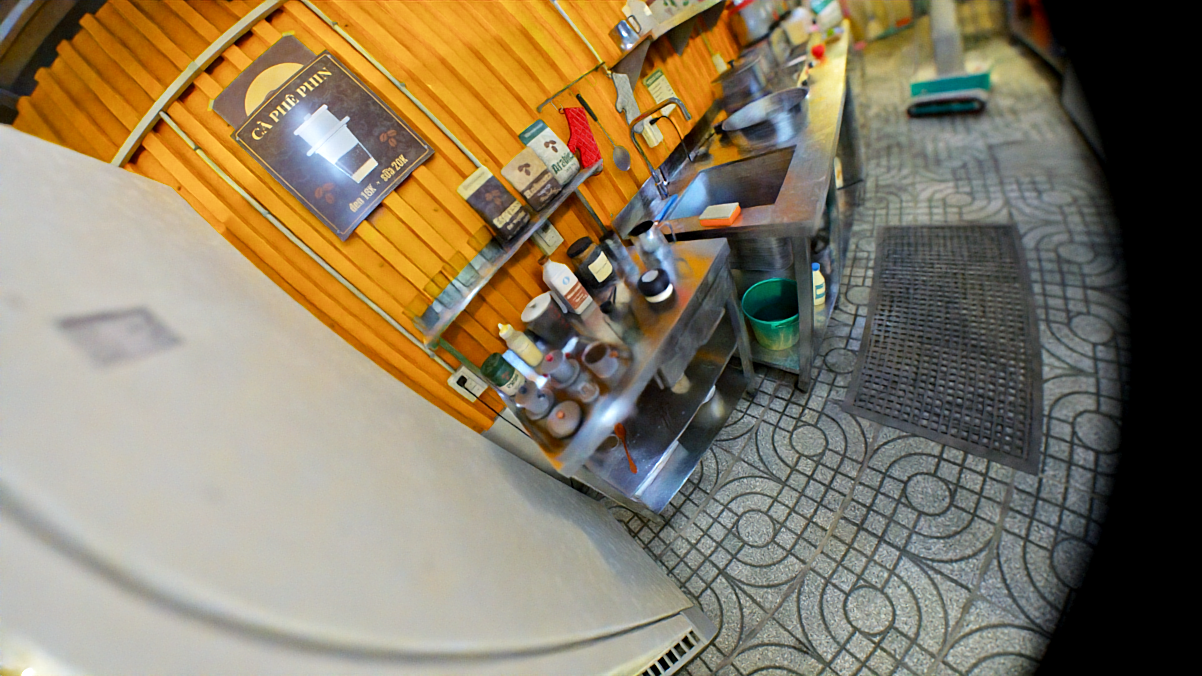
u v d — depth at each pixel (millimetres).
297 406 266
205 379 179
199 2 295
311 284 652
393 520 237
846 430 543
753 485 699
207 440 143
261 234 581
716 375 696
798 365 693
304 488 188
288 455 202
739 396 818
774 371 871
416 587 181
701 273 543
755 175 676
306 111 523
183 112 387
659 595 479
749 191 739
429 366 852
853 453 492
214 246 348
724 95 741
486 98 687
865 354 586
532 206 677
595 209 936
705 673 409
